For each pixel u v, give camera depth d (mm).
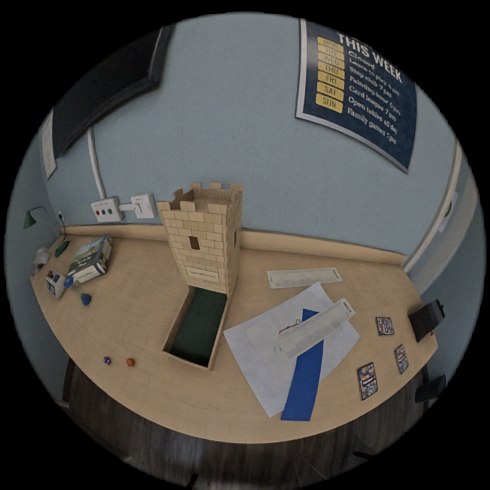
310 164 287
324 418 108
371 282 376
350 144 223
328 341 242
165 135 245
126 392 114
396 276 398
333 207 359
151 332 234
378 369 157
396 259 437
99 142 200
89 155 218
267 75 136
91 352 140
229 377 192
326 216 383
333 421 96
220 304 304
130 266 366
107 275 322
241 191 219
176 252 209
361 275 401
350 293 344
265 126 236
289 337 255
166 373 176
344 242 428
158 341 223
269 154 285
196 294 314
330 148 246
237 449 281
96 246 343
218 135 257
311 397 152
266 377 193
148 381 152
